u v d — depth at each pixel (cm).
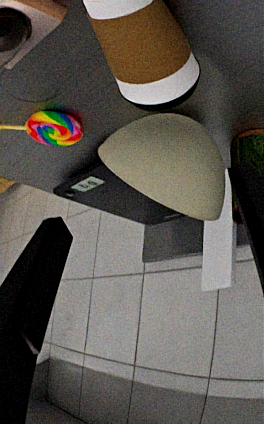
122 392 65.9
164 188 29.4
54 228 7.2
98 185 51.4
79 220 102.5
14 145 45.3
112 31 18.7
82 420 73.3
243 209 5.4
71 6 21.9
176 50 20.5
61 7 21.7
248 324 48.5
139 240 76.9
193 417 49.1
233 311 51.7
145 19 17.9
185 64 21.9
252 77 27.6
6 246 156.1
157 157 29.7
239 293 51.9
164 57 20.4
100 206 60.1
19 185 165.0
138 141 30.7
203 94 31.5
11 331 5.1
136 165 29.9
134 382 64.2
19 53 25.0
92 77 30.9
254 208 5.2
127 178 29.9
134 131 31.6
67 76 31.0
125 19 17.7
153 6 17.5
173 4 20.9
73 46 26.8
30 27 23.4
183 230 63.9
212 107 33.3
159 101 23.5
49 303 6.1
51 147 45.1
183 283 62.6
